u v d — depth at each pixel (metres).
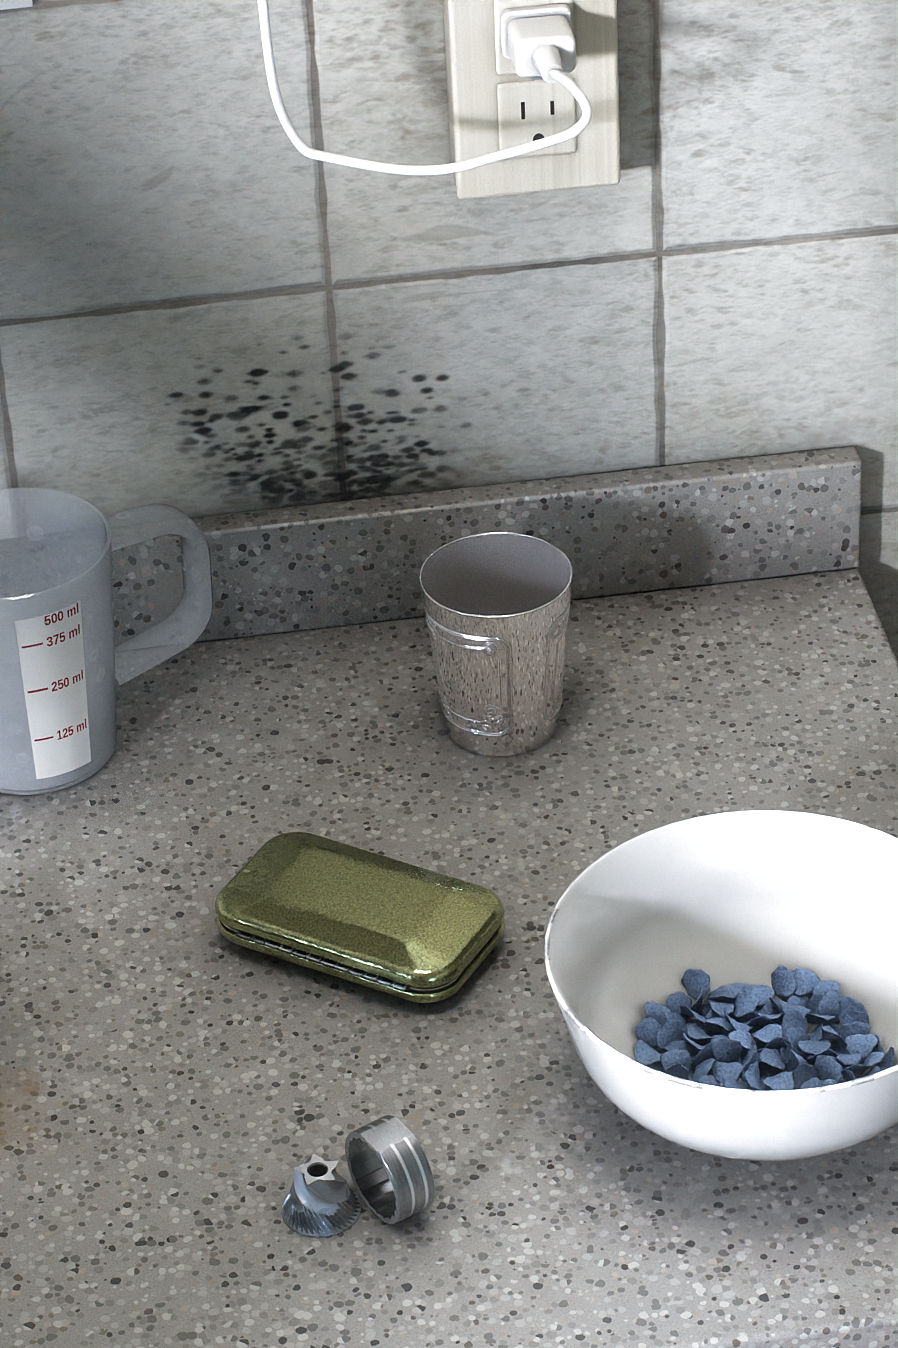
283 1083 1.381
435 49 1.501
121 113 1.497
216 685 1.607
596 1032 1.361
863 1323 1.261
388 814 1.522
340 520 1.609
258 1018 1.414
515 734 1.545
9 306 1.542
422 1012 1.413
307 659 1.621
